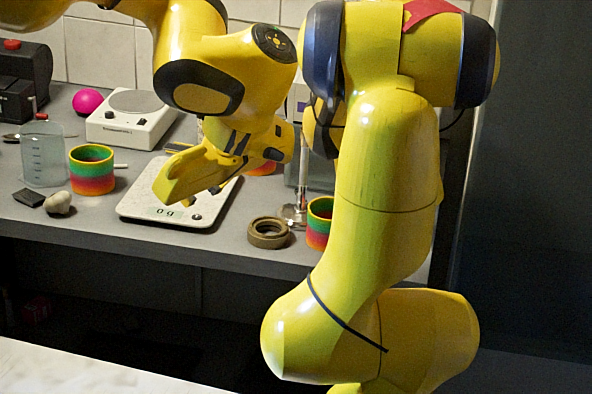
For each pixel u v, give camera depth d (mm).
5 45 1871
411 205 970
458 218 1849
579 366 1828
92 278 2323
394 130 935
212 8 1237
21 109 1845
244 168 1402
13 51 1869
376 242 984
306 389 2112
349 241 996
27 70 1870
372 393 1084
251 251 1572
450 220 2118
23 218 1584
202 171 1303
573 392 1863
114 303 2311
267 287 2274
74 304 2292
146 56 1994
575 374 1839
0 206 1607
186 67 1158
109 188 1680
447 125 1993
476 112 1696
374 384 1077
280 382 2122
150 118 1837
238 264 1570
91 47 1998
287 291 2273
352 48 975
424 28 982
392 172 948
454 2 1856
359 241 989
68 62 2023
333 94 983
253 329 2283
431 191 983
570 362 1826
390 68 978
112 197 1670
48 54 1938
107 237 1574
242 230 1623
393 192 957
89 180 1648
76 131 1865
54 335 2187
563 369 1836
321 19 982
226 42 1180
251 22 1933
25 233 1590
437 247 2158
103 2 1193
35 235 1589
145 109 1860
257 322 2332
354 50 975
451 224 2123
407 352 1061
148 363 2130
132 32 1970
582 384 1850
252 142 1280
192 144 1862
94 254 2284
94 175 1646
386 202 962
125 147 1825
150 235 1580
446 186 2074
